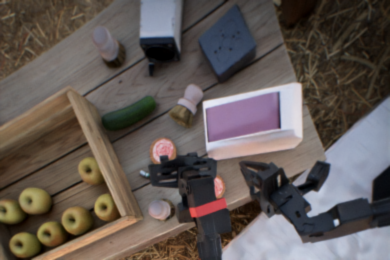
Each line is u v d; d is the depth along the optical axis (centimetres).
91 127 79.3
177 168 69.1
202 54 81.3
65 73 89.9
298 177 135.0
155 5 75.0
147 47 77.2
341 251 95.7
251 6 78.2
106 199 83.8
